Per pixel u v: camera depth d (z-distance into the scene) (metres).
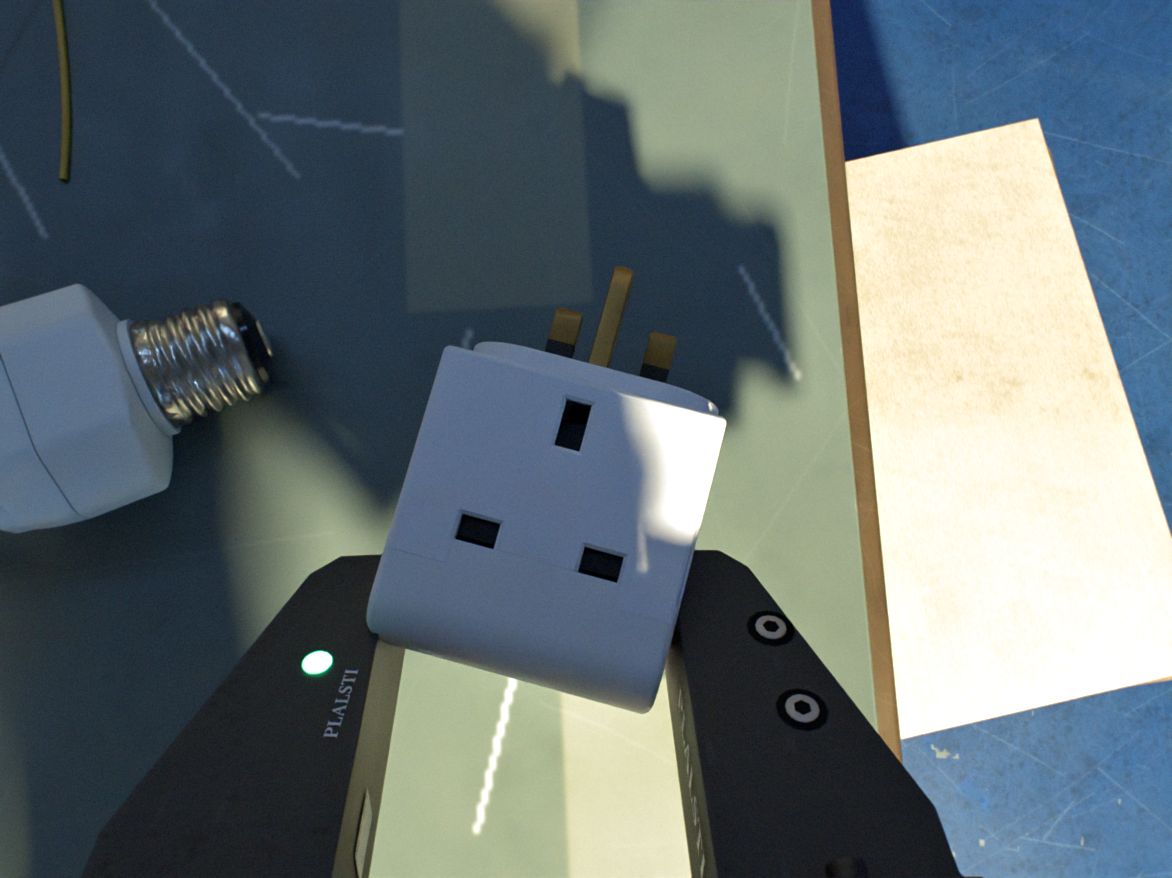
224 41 0.266
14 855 0.235
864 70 1.071
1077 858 0.947
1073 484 0.518
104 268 0.257
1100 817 0.952
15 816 0.236
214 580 0.244
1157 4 1.079
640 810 0.235
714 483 0.247
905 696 0.503
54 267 0.257
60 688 0.241
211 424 0.250
